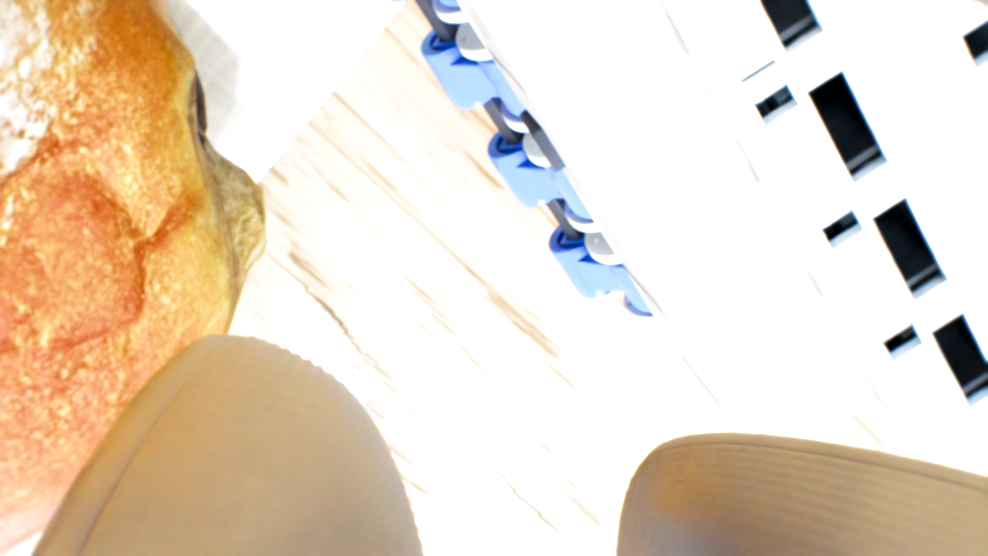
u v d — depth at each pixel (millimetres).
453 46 241
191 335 231
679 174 216
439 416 300
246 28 260
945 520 110
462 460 305
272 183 273
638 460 315
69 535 68
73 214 213
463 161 280
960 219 205
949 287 210
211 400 76
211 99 264
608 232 231
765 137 194
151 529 68
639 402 310
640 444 314
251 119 267
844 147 203
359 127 272
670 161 215
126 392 223
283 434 74
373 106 272
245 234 241
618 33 205
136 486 70
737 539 112
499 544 315
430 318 291
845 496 112
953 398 218
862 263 205
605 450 312
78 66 209
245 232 241
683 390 311
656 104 211
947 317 212
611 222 217
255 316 282
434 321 291
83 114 212
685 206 218
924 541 109
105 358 218
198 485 71
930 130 199
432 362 295
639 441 313
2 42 201
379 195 278
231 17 259
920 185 202
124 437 73
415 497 305
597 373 305
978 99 198
